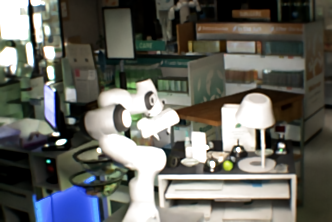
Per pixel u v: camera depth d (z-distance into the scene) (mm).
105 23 3031
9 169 3445
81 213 3738
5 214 3558
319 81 6393
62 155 3157
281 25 6282
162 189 2726
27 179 3550
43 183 3284
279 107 4135
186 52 6851
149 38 11132
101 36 11723
